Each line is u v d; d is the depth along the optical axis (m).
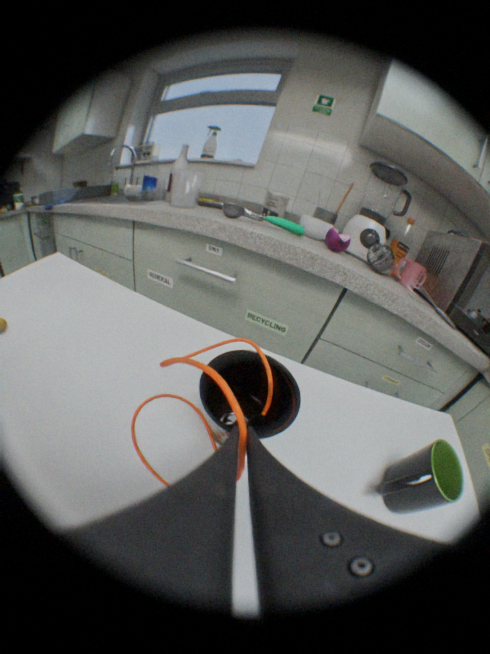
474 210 0.332
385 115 0.229
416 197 0.525
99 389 0.168
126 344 0.239
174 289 0.481
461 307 0.327
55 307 0.224
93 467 0.096
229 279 0.369
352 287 0.316
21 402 0.085
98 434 0.126
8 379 0.086
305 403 0.253
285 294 0.394
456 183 0.295
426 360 0.353
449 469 0.104
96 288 0.314
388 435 0.225
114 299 0.307
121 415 0.158
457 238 0.337
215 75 0.453
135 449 0.133
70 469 0.078
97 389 0.166
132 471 0.115
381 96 0.187
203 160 0.708
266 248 0.329
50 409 0.109
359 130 0.448
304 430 0.216
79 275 0.328
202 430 0.183
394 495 0.119
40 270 0.281
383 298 0.304
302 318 0.411
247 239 0.330
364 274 0.317
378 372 0.420
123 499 0.087
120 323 0.266
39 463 0.058
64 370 0.157
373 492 0.143
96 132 0.481
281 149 0.619
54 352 0.165
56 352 0.167
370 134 0.370
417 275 0.446
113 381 0.186
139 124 0.663
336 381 0.306
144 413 0.173
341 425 0.232
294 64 0.281
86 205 0.383
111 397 0.168
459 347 0.276
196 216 0.331
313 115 0.468
